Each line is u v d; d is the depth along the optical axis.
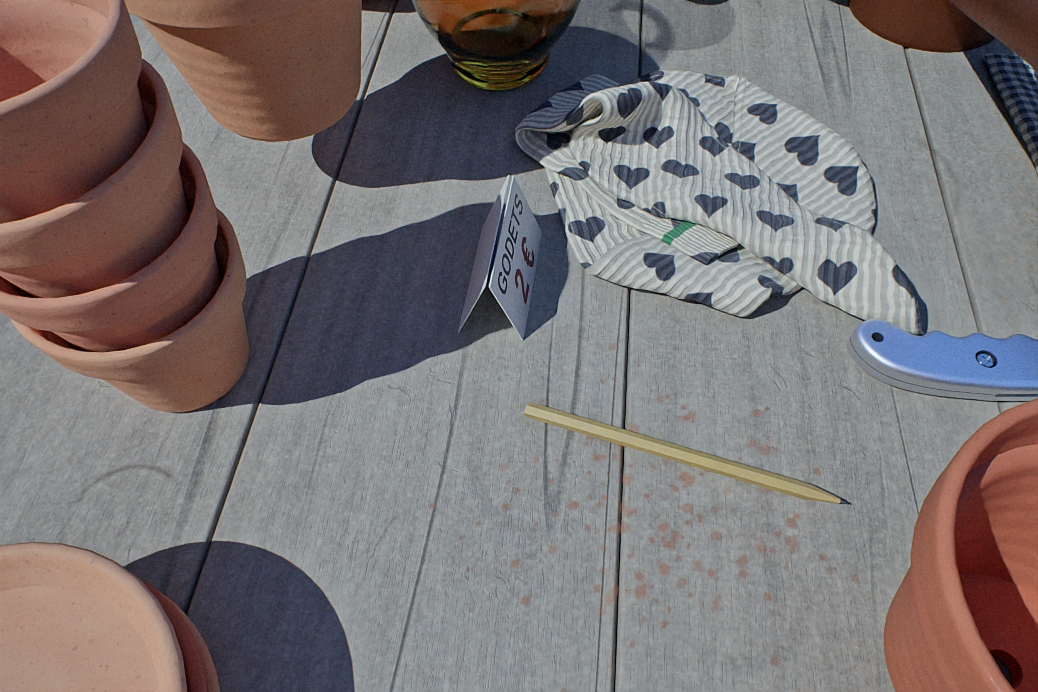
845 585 0.318
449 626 0.310
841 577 0.320
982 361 0.360
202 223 0.286
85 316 0.270
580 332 0.390
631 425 0.360
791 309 0.397
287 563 0.325
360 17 0.381
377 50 0.523
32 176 0.230
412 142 0.470
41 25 0.264
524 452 0.353
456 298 0.403
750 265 0.393
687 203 0.404
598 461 0.350
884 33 0.519
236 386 0.374
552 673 0.300
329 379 0.375
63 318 0.269
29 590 0.279
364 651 0.305
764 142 0.449
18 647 0.268
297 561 0.325
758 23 0.534
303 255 0.420
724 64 0.509
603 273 0.397
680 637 0.307
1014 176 0.449
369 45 0.524
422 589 0.318
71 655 0.267
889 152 0.461
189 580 0.322
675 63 0.511
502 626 0.310
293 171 0.456
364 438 0.357
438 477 0.346
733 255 0.400
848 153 0.439
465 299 0.401
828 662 0.302
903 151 0.462
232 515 0.337
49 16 0.262
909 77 0.500
